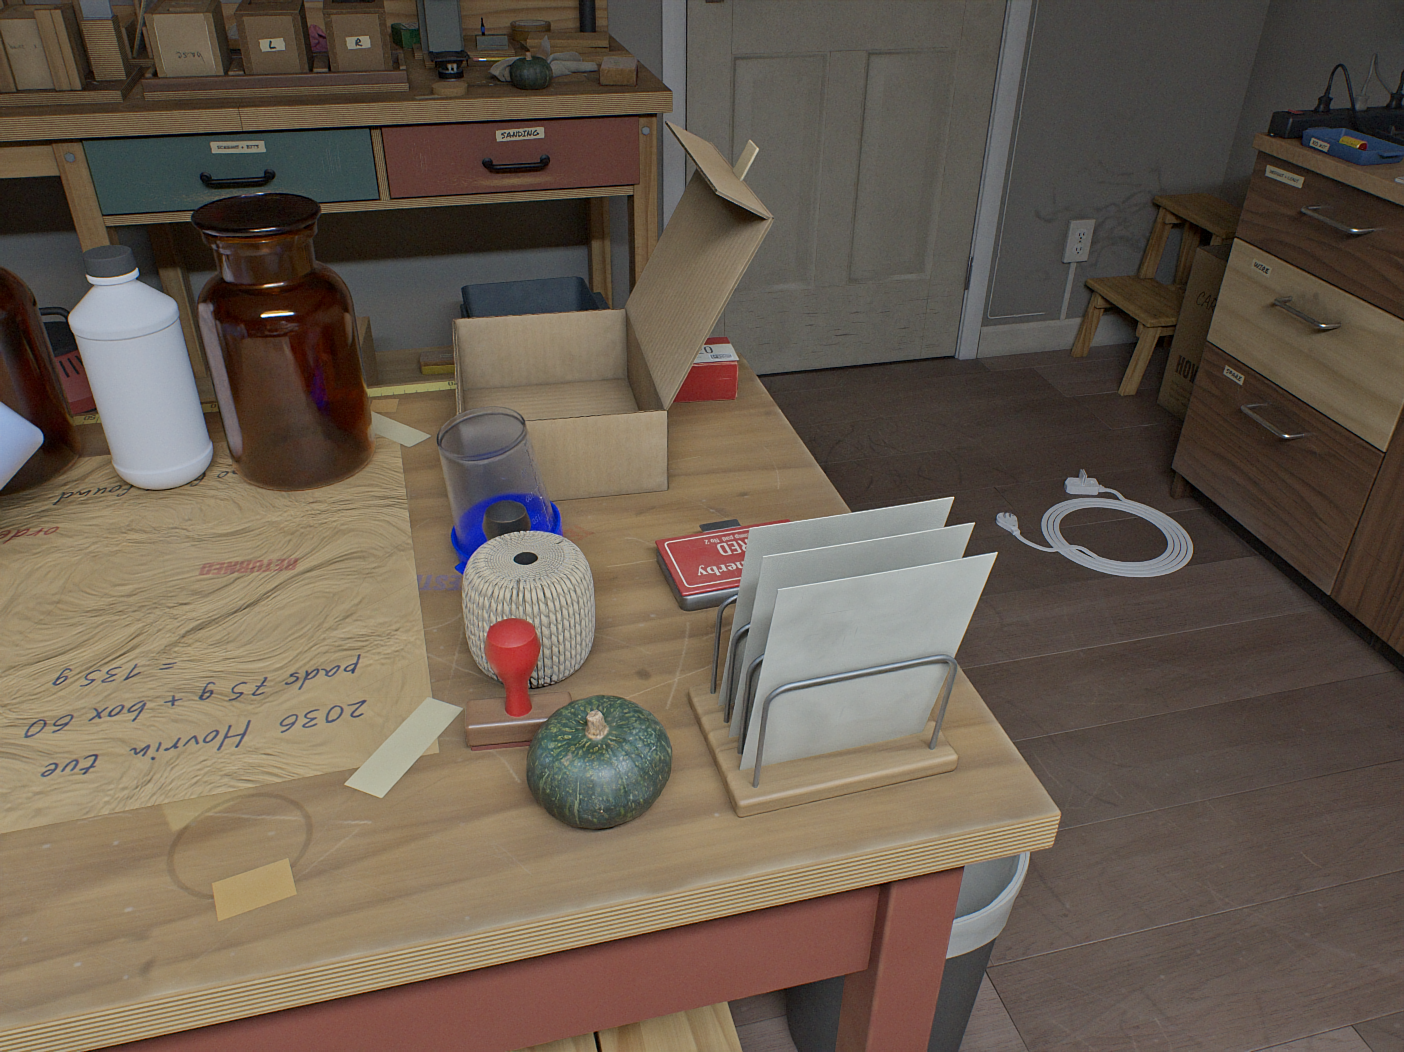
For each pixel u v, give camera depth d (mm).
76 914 518
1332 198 1961
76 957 499
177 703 639
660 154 2639
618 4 2443
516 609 617
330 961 500
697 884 539
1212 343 2319
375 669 667
